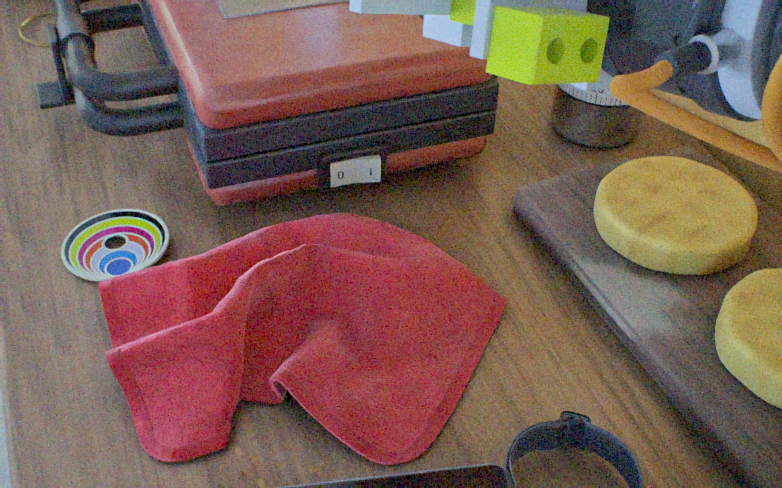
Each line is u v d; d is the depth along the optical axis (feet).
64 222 1.848
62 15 1.998
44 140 2.057
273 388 1.496
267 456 1.442
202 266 1.643
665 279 1.706
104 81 1.821
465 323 1.655
